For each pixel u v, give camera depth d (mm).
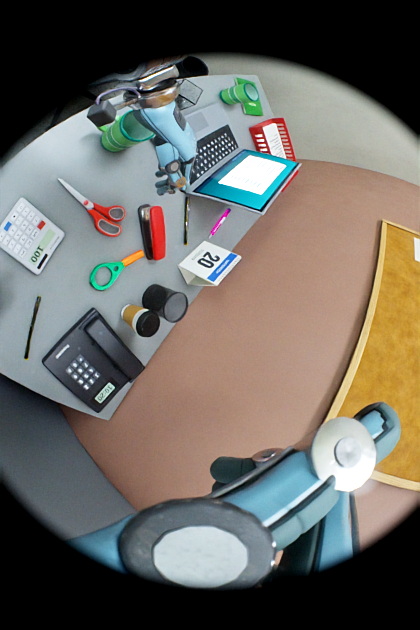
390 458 316
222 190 542
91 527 240
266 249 795
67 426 631
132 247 513
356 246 672
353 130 758
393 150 683
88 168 329
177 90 130
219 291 758
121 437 582
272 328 622
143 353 663
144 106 138
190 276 713
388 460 316
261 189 532
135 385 667
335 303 594
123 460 537
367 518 253
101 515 309
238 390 560
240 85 388
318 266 681
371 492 296
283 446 448
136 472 506
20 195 234
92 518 275
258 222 902
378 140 700
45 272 354
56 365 409
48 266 355
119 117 244
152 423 581
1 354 299
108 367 506
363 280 597
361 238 683
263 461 81
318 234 757
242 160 596
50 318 395
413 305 477
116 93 604
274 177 550
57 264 372
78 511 267
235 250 845
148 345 669
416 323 450
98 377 485
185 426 549
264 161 587
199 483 451
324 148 1026
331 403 463
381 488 289
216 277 627
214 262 655
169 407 593
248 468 85
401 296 507
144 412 607
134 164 411
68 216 349
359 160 938
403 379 401
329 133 891
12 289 297
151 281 600
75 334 440
